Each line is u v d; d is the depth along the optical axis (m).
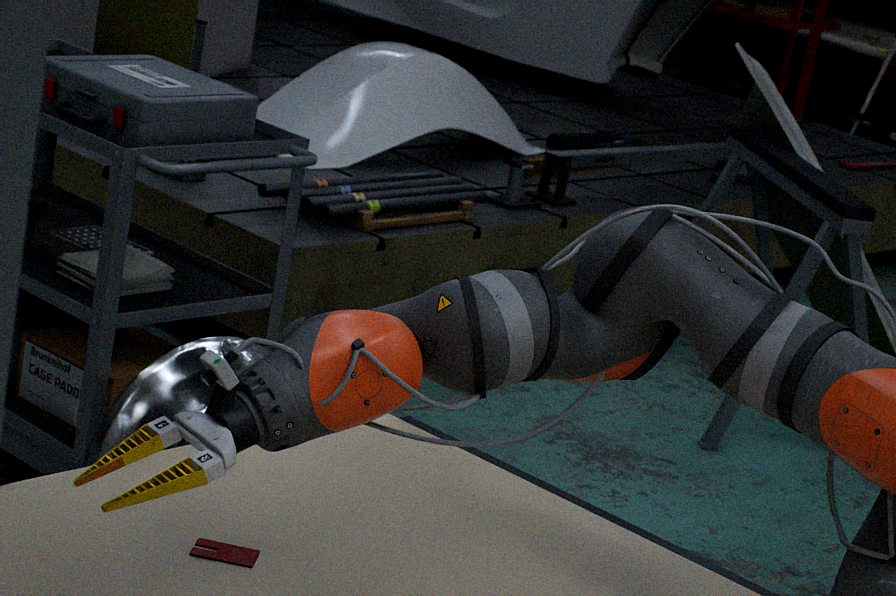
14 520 2.491
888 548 2.321
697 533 4.797
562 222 5.894
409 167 6.132
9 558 2.390
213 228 5.241
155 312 4.033
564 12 7.542
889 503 2.294
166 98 3.928
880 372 2.251
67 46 4.696
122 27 6.736
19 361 4.280
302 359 2.199
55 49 4.715
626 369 2.451
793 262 6.201
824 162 7.353
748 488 5.146
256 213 5.324
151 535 2.519
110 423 3.856
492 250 5.666
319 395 2.190
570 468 5.060
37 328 4.358
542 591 2.564
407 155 6.282
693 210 2.301
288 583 2.457
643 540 2.781
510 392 5.534
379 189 5.581
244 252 5.168
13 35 1.148
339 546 2.586
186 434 2.194
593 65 7.574
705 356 2.367
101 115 3.972
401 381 2.202
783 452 5.456
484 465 2.947
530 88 7.737
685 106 7.951
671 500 4.972
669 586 2.648
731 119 7.855
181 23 6.663
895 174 7.371
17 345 4.340
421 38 8.389
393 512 2.722
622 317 2.396
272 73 7.141
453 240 5.525
